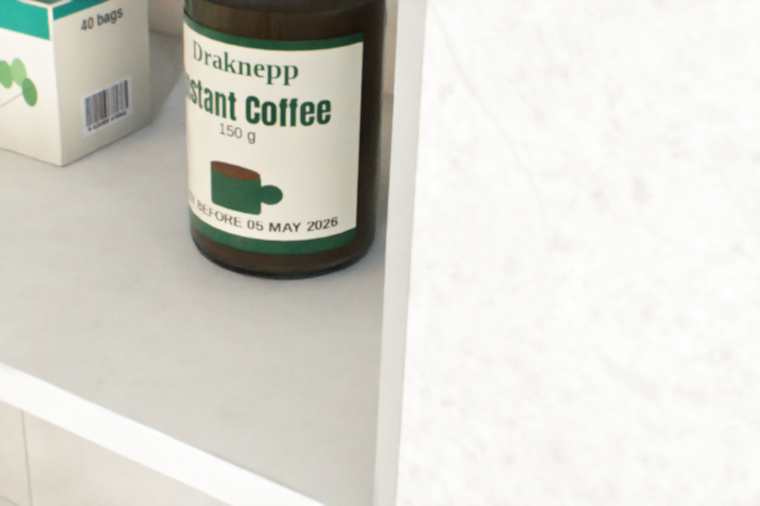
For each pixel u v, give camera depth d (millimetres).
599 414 306
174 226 553
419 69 320
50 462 990
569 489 319
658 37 264
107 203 569
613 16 267
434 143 302
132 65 623
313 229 502
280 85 472
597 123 278
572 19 272
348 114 488
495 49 284
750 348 279
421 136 303
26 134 602
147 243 539
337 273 524
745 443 288
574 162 284
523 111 286
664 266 282
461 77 291
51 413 452
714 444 293
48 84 582
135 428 431
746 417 286
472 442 330
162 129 643
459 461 335
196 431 427
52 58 575
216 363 463
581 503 319
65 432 966
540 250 298
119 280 511
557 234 294
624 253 286
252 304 500
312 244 505
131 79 625
